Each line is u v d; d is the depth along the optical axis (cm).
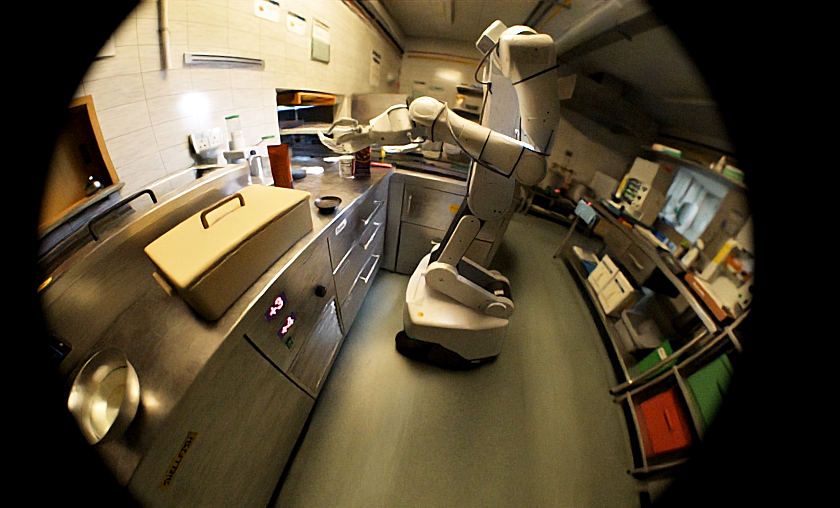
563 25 89.2
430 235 129.4
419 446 69.3
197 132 51.9
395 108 43.5
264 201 38.4
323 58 100.6
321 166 97.0
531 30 20.4
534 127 32.5
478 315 88.7
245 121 72.7
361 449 66.5
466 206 68.8
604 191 233.4
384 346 110.8
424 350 110.7
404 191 115.3
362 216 83.8
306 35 78.0
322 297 59.0
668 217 302.4
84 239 18.3
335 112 162.8
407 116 44.0
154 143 36.6
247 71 59.7
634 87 112.9
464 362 97.1
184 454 14.1
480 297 87.1
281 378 45.2
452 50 220.8
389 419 79.0
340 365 98.6
